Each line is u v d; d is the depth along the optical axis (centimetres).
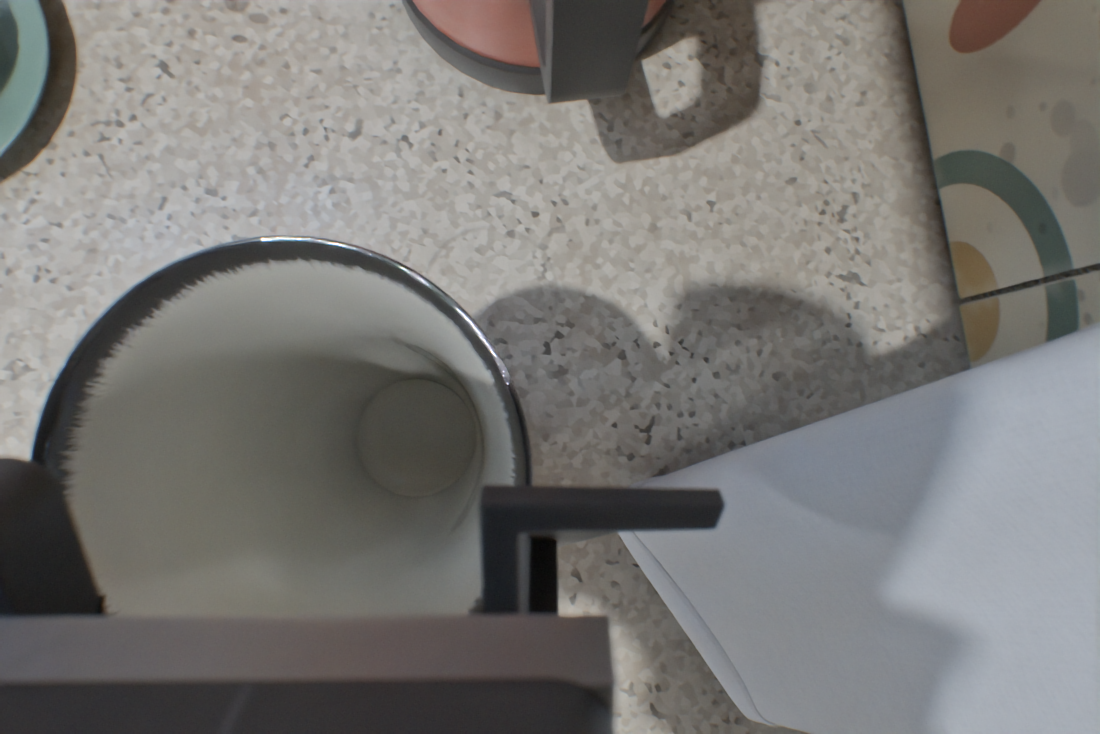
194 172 27.0
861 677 18.0
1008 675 14.2
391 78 27.6
